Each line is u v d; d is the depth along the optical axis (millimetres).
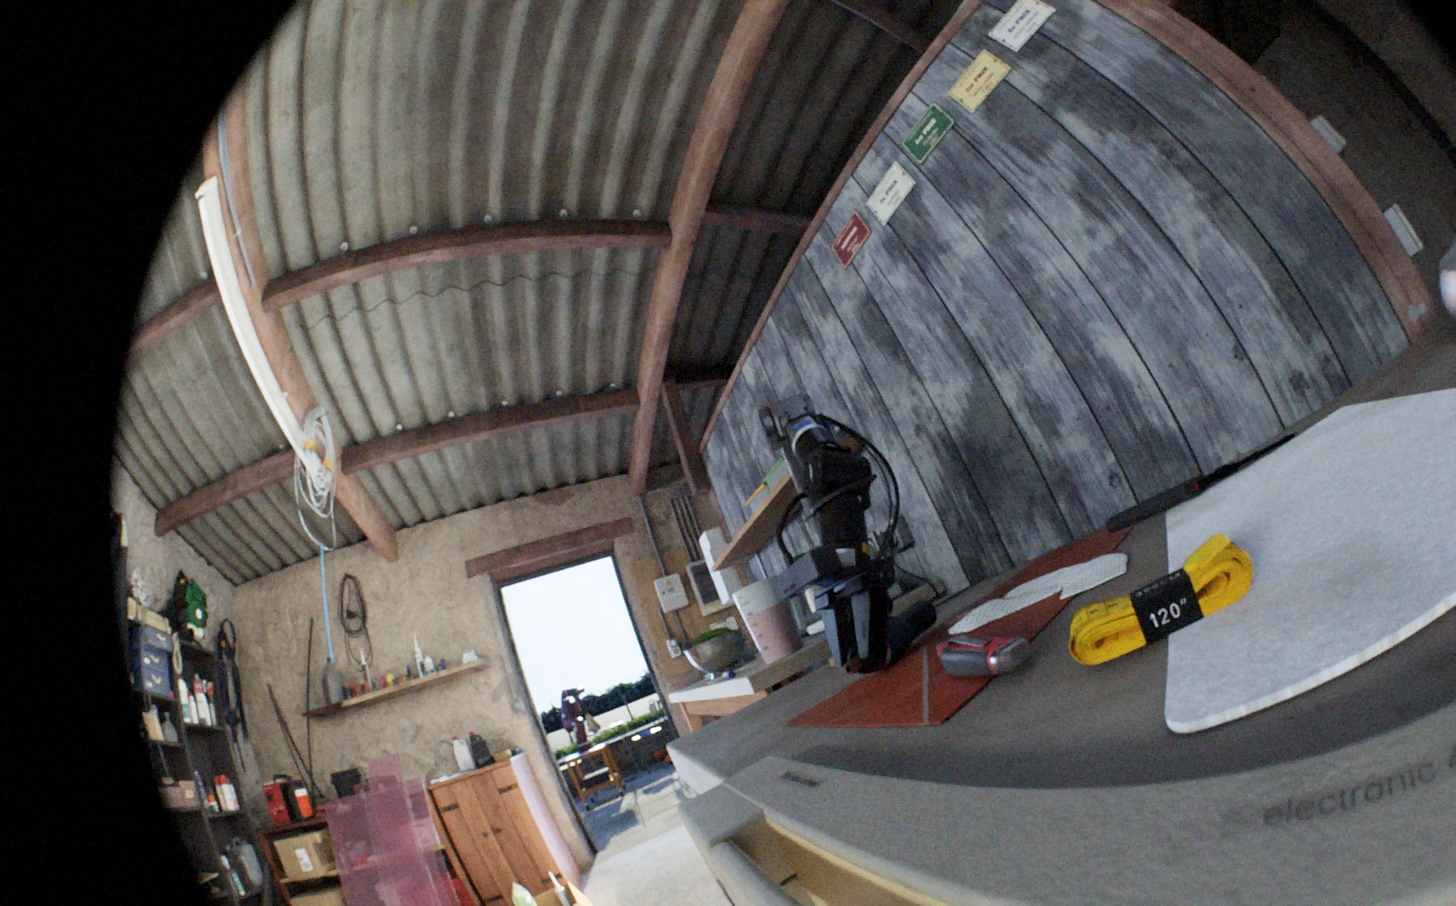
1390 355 275
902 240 975
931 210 885
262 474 769
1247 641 109
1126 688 149
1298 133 261
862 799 151
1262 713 79
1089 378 727
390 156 590
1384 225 206
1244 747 73
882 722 274
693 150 1360
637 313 2084
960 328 930
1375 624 59
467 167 876
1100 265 644
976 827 100
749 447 1824
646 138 1292
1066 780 115
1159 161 485
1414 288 199
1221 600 144
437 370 1497
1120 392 686
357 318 949
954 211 842
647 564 2997
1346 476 145
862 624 429
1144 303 604
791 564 471
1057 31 488
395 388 1333
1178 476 634
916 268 967
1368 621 62
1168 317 578
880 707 314
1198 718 94
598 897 1496
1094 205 610
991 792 115
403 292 1052
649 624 2838
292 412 760
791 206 2008
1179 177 470
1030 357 812
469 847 1239
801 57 1238
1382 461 117
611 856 2053
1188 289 534
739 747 382
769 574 1941
